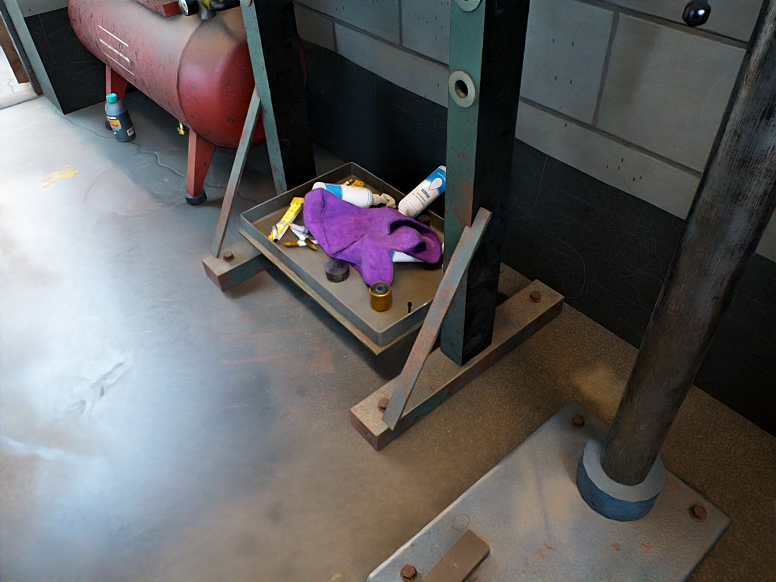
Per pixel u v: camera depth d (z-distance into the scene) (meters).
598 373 1.174
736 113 0.517
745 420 1.085
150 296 1.377
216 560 0.938
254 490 1.022
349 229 1.232
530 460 0.988
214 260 1.382
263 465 1.055
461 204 0.903
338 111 1.658
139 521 0.988
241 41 1.351
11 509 1.010
